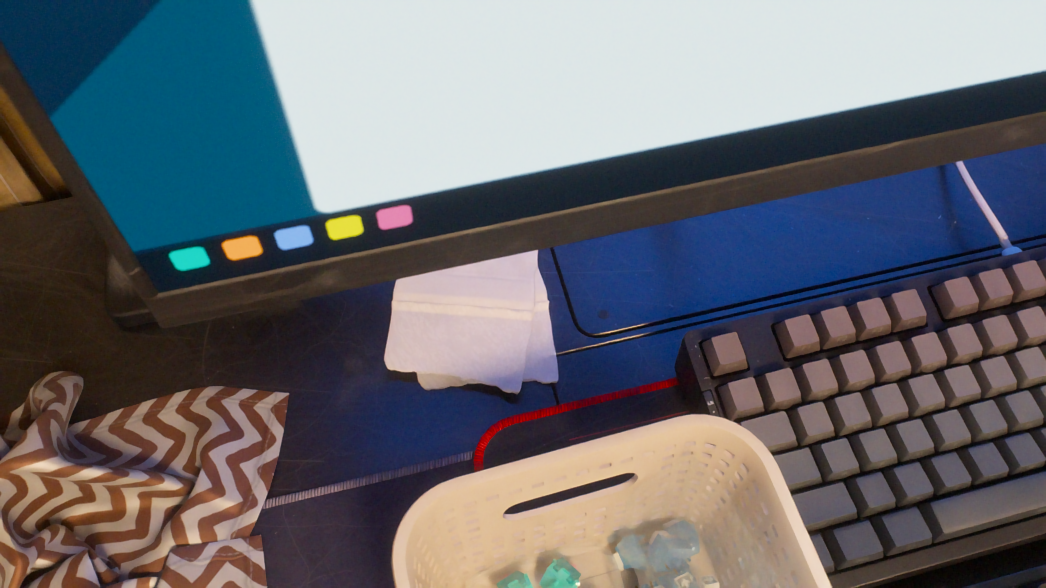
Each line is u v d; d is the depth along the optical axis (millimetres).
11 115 634
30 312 534
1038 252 508
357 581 458
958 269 502
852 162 336
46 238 559
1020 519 456
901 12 276
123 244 275
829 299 492
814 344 474
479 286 531
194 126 244
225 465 479
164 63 225
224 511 469
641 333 530
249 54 229
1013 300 494
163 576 442
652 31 257
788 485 444
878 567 438
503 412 506
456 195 296
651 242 560
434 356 513
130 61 222
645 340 528
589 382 515
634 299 541
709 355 473
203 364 519
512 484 387
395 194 288
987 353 479
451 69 250
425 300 528
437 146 274
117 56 220
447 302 528
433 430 500
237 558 460
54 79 221
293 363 519
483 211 307
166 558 454
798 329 475
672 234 563
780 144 317
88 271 548
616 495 425
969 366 478
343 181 277
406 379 515
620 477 481
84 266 549
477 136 275
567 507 420
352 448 495
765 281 548
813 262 554
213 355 521
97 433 496
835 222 568
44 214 567
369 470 489
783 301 541
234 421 497
